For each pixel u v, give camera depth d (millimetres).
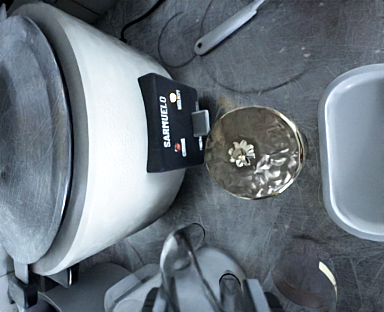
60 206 236
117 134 243
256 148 227
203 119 329
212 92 381
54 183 240
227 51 361
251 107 241
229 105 363
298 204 308
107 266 549
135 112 269
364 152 259
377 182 253
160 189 333
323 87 284
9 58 276
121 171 253
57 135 231
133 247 524
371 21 249
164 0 435
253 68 337
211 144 267
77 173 237
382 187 250
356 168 264
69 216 252
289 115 310
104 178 235
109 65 256
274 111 231
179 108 315
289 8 303
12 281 337
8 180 271
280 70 314
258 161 226
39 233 271
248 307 100
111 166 239
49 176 243
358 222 262
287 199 316
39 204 257
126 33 505
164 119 284
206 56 385
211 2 374
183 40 412
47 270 296
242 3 342
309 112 295
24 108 248
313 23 287
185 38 409
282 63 312
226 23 342
